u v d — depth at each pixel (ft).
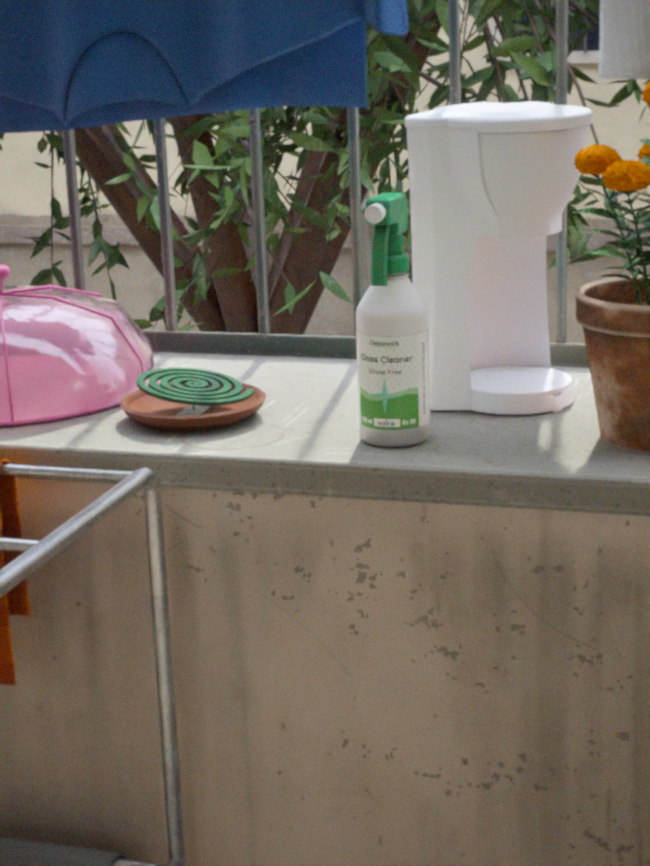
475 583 4.703
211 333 6.035
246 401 5.251
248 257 18.682
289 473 4.726
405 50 12.926
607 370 4.643
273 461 4.734
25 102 5.416
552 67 11.008
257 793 5.106
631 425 4.655
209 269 18.502
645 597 4.565
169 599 5.012
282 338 5.958
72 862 5.050
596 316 4.589
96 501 4.384
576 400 5.237
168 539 4.956
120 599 5.062
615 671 4.650
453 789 4.902
